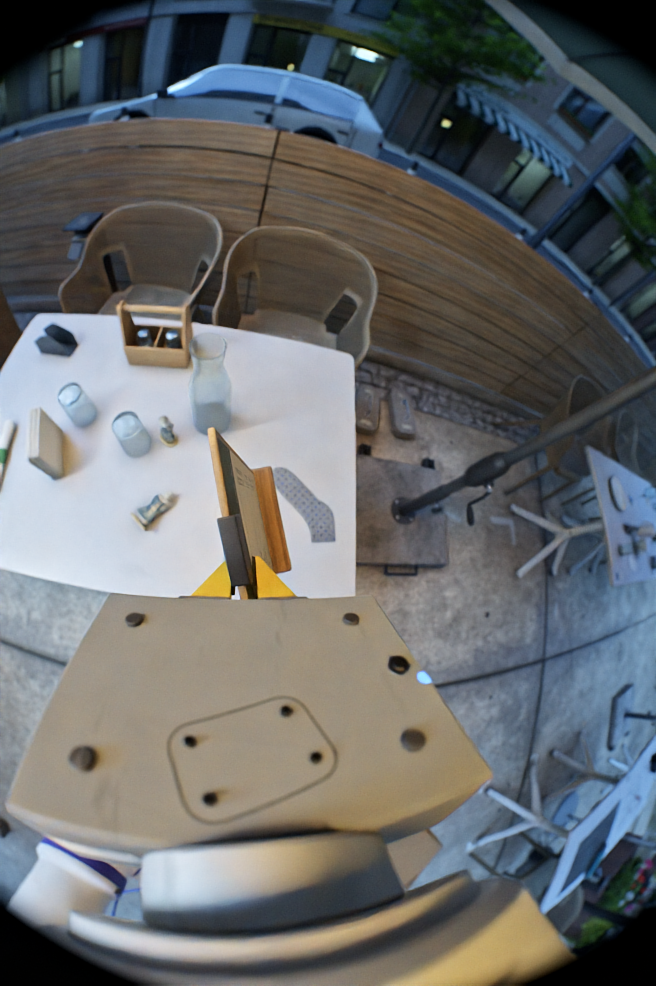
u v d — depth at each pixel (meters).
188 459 0.634
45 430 0.455
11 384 0.515
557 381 1.827
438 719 0.061
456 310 1.432
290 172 0.800
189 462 0.633
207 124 0.561
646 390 0.432
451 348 1.719
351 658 0.082
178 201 0.863
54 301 1.195
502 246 1.010
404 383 1.927
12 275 0.918
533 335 1.486
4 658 0.726
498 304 1.354
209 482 0.635
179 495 0.604
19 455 0.488
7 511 0.446
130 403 0.625
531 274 1.107
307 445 0.742
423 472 1.624
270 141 0.667
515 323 1.434
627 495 1.314
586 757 1.269
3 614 0.789
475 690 1.391
